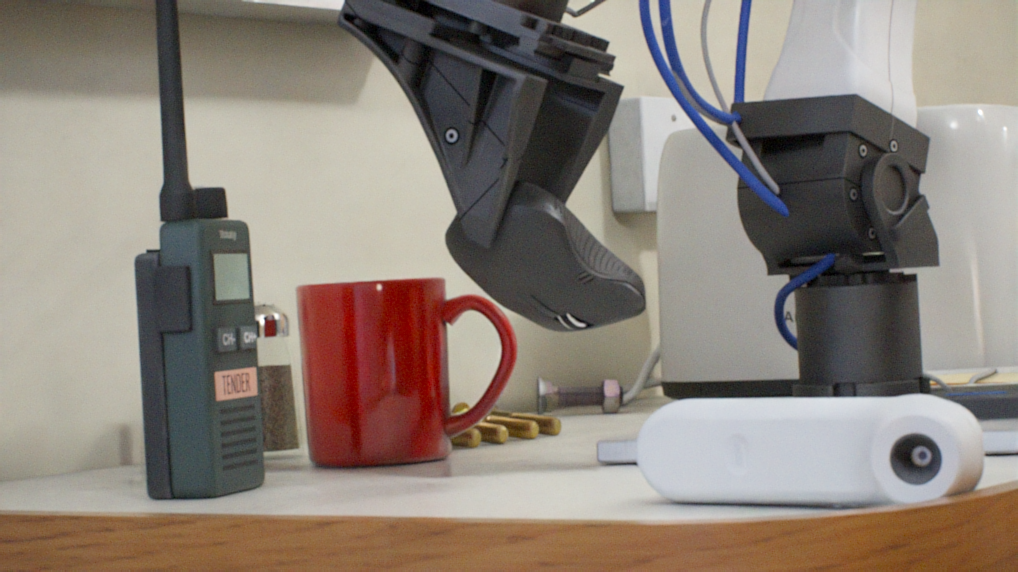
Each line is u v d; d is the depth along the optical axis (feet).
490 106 3.435
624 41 5.901
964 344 5.025
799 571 2.584
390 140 5.140
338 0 4.702
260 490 3.697
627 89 5.902
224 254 3.645
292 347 4.855
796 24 3.980
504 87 3.424
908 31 3.990
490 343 5.399
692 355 5.367
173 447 3.591
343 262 4.996
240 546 2.957
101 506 3.562
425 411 4.069
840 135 3.823
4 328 4.235
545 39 3.404
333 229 4.975
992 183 5.037
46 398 4.308
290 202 4.869
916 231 3.887
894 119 3.890
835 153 3.820
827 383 3.912
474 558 2.745
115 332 4.455
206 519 2.989
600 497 3.256
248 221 4.765
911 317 3.924
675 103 5.873
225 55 4.732
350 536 2.853
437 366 4.095
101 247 4.436
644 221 5.938
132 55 4.523
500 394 4.126
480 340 5.369
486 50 3.672
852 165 3.813
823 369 3.916
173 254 3.589
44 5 4.346
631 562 2.624
